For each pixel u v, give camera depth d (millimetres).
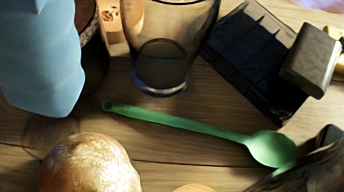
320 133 357
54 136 348
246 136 355
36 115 356
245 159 358
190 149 358
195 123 356
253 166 356
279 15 453
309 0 1651
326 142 340
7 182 320
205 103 383
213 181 345
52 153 297
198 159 354
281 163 352
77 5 298
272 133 366
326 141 341
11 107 358
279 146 364
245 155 360
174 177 343
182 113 375
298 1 1635
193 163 352
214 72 402
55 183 272
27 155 336
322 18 462
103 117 365
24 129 349
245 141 352
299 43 353
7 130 345
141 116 362
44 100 128
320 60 344
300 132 378
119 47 405
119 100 375
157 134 362
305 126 382
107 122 362
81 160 280
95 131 357
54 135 349
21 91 123
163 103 378
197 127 353
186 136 364
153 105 376
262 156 357
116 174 284
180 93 386
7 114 354
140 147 354
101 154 288
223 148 362
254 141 361
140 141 357
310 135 377
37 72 112
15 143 340
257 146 361
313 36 358
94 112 366
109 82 384
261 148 362
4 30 92
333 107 397
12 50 101
